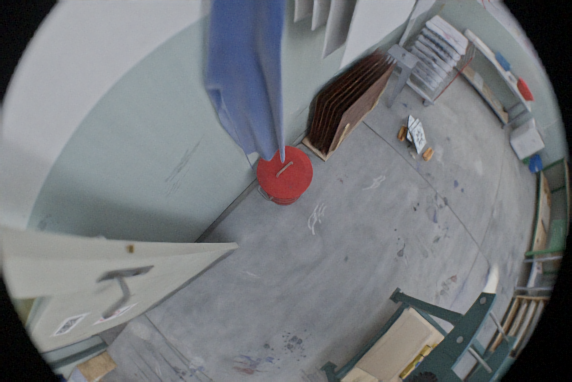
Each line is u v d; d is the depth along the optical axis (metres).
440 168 1.410
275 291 1.217
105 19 0.143
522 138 1.236
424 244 1.264
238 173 1.002
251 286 1.226
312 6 0.397
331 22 0.359
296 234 1.306
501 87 1.382
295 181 0.992
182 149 0.542
